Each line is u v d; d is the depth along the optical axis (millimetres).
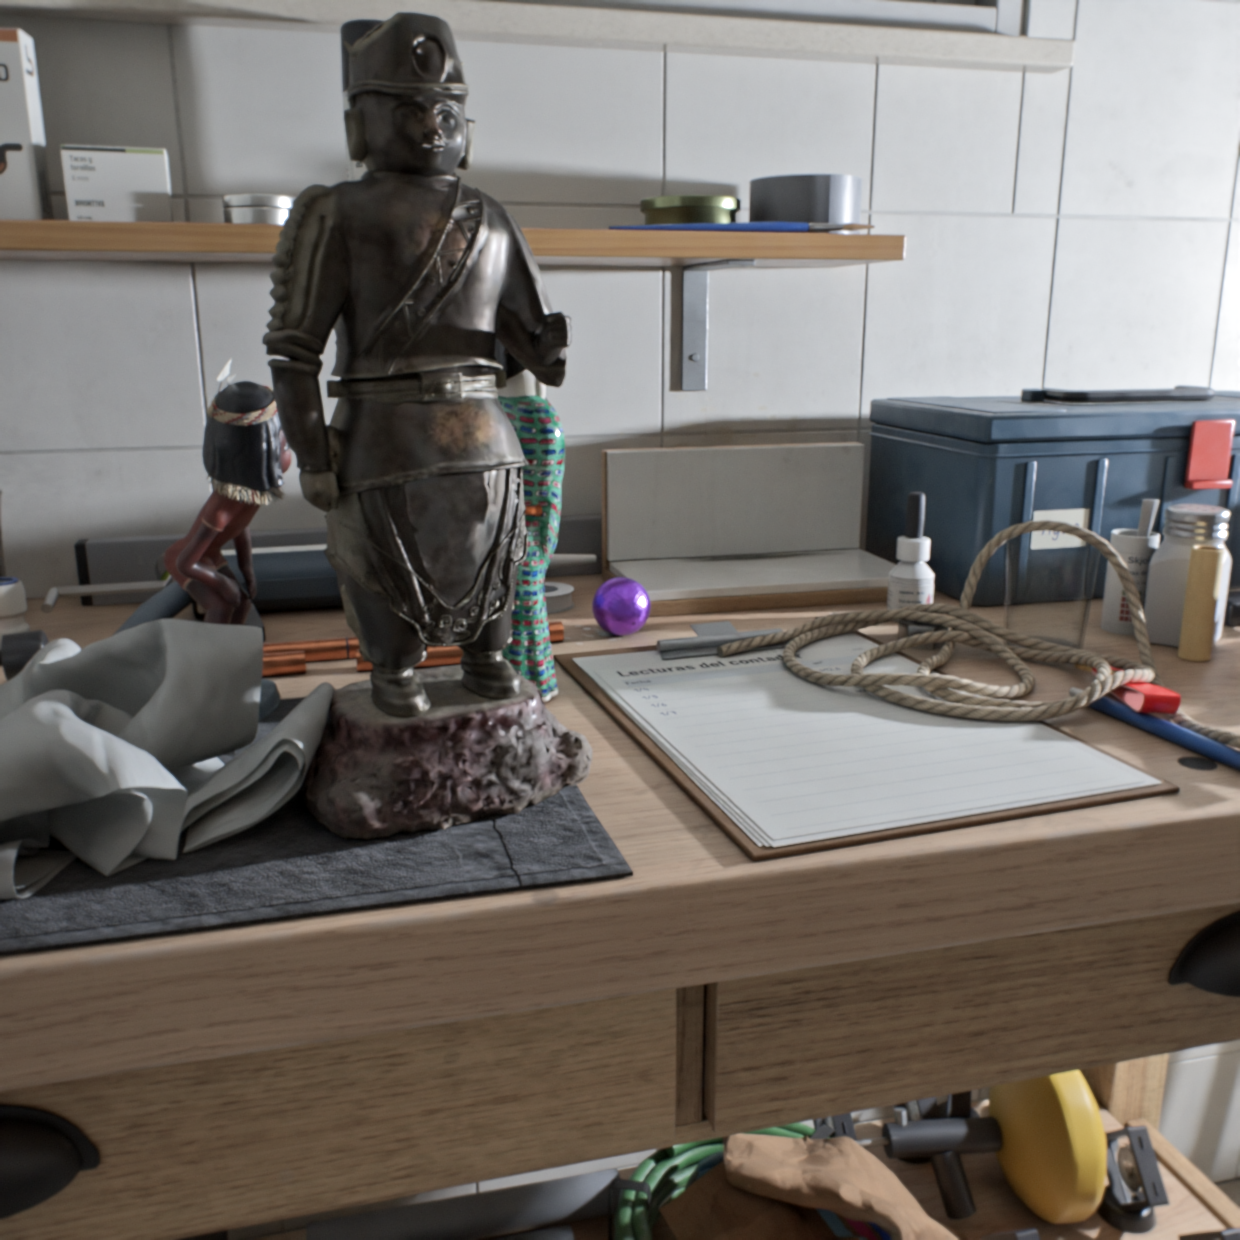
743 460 997
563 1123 546
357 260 460
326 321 464
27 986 408
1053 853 510
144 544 923
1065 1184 1055
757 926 480
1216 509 783
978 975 588
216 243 800
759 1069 568
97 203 823
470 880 463
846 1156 1064
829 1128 1137
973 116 1061
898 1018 582
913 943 503
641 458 975
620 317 1024
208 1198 509
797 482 1014
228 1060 495
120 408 939
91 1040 419
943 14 1035
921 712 654
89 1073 422
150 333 931
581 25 923
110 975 415
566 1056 538
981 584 902
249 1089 501
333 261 458
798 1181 1001
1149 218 1134
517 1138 542
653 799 547
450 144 464
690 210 919
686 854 491
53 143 881
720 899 472
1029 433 879
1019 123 1075
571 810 529
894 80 1034
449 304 477
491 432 498
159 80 889
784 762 581
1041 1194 1076
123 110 887
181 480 965
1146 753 603
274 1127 508
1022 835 508
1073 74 1076
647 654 771
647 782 567
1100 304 1142
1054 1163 1060
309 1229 1060
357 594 495
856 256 920
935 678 667
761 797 538
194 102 898
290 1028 438
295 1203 520
